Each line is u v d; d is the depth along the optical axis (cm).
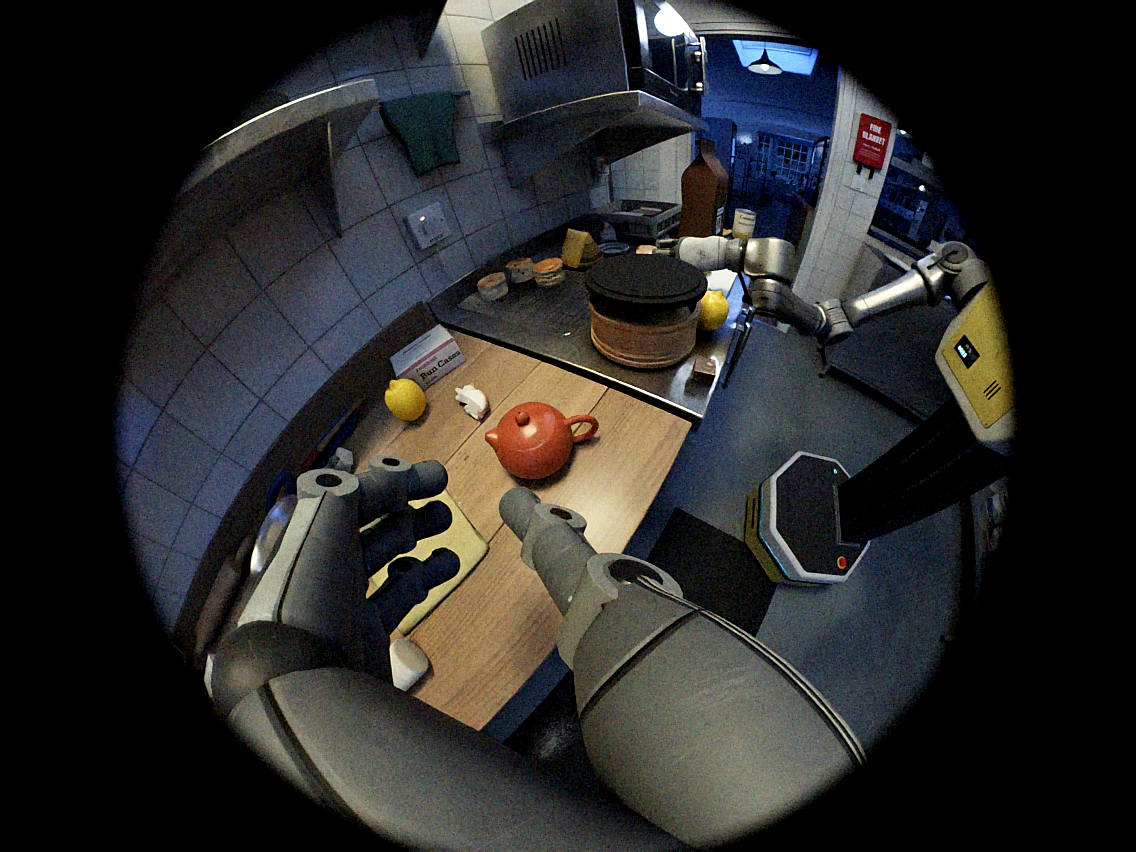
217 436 24.5
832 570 56.6
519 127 35.3
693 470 117.0
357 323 43.9
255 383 29.5
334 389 43.7
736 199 502.6
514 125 35.2
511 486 30.5
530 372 41.5
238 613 18.9
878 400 110.7
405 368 38.9
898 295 26.1
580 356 41.5
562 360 41.7
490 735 61.0
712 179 37.3
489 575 24.7
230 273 18.4
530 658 19.3
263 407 32.2
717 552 93.4
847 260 91.7
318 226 27.8
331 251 32.4
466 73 25.9
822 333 42.6
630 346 35.1
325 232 29.5
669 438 30.6
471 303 57.5
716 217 45.5
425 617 22.4
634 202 83.2
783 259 29.3
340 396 45.4
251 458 31.8
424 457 35.1
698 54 22.7
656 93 25.3
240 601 20.3
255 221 17.9
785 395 129.9
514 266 54.6
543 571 6.2
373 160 28.0
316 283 33.0
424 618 22.4
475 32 18.0
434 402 41.4
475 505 29.7
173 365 14.1
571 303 51.8
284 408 36.3
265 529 23.3
